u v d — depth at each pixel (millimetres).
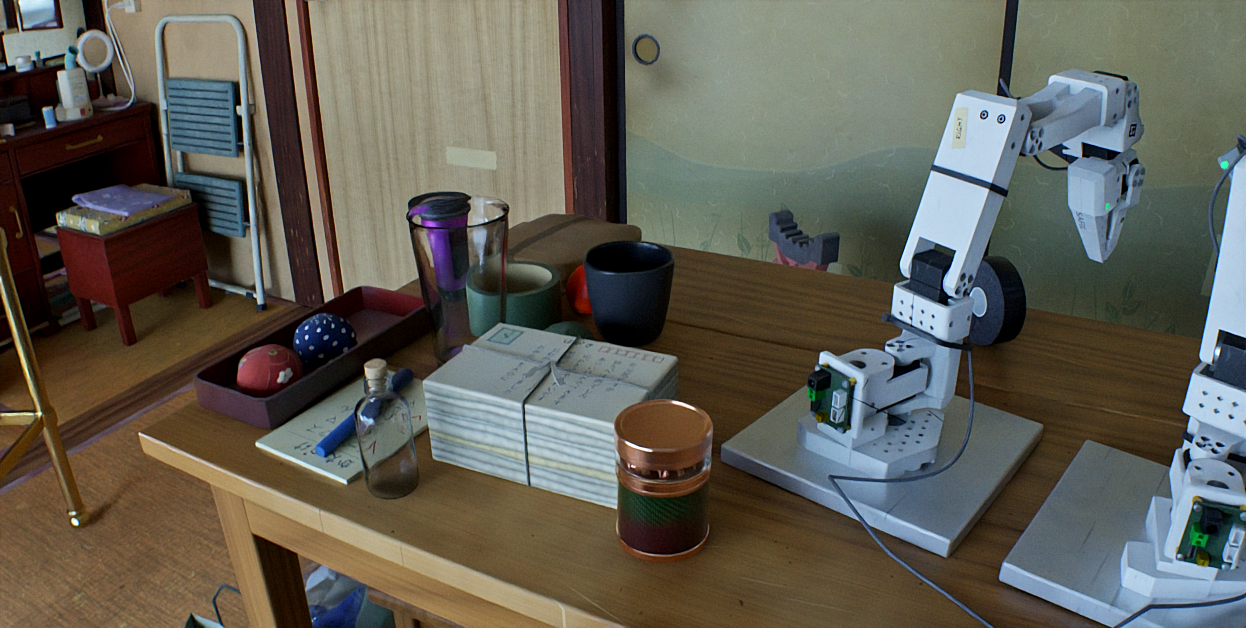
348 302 920
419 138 2273
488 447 658
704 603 544
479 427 654
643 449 545
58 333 2551
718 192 1990
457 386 651
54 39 2905
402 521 620
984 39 1613
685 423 572
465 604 646
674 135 1988
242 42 2413
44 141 2395
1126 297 1625
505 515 627
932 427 666
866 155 1804
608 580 565
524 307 858
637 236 1059
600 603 545
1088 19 1483
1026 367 813
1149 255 1578
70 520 1682
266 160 2570
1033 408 746
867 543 592
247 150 2511
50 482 1841
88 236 2339
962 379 795
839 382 618
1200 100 1441
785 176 1903
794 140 1864
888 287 988
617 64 1986
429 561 590
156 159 2756
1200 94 1437
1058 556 547
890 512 597
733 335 886
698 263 1058
